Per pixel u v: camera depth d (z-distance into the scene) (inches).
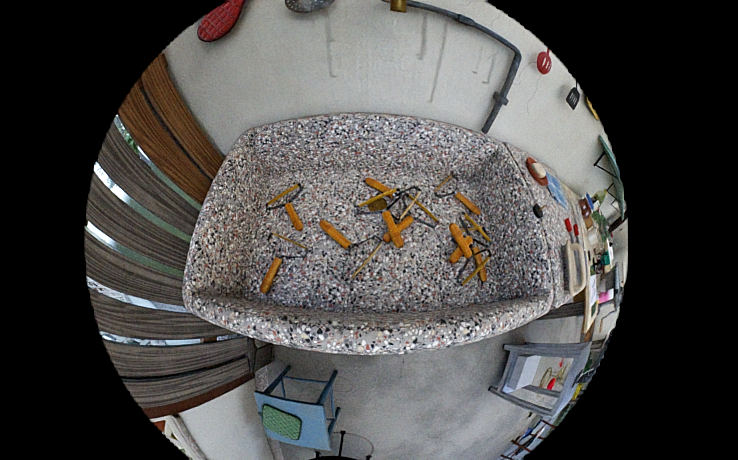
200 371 11.48
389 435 24.23
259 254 18.10
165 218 10.15
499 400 23.18
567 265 7.62
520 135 12.33
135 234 5.79
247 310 9.03
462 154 17.08
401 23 4.84
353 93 13.11
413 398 28.87
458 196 19.28
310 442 13.66
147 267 7.42
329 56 8.84
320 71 10.41
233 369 18.37
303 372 32.34
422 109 14.12
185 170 12.05
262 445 17.46
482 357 30.88
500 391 21.44
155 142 5.90
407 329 8.35
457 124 14.88
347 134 16.48
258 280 17.06
